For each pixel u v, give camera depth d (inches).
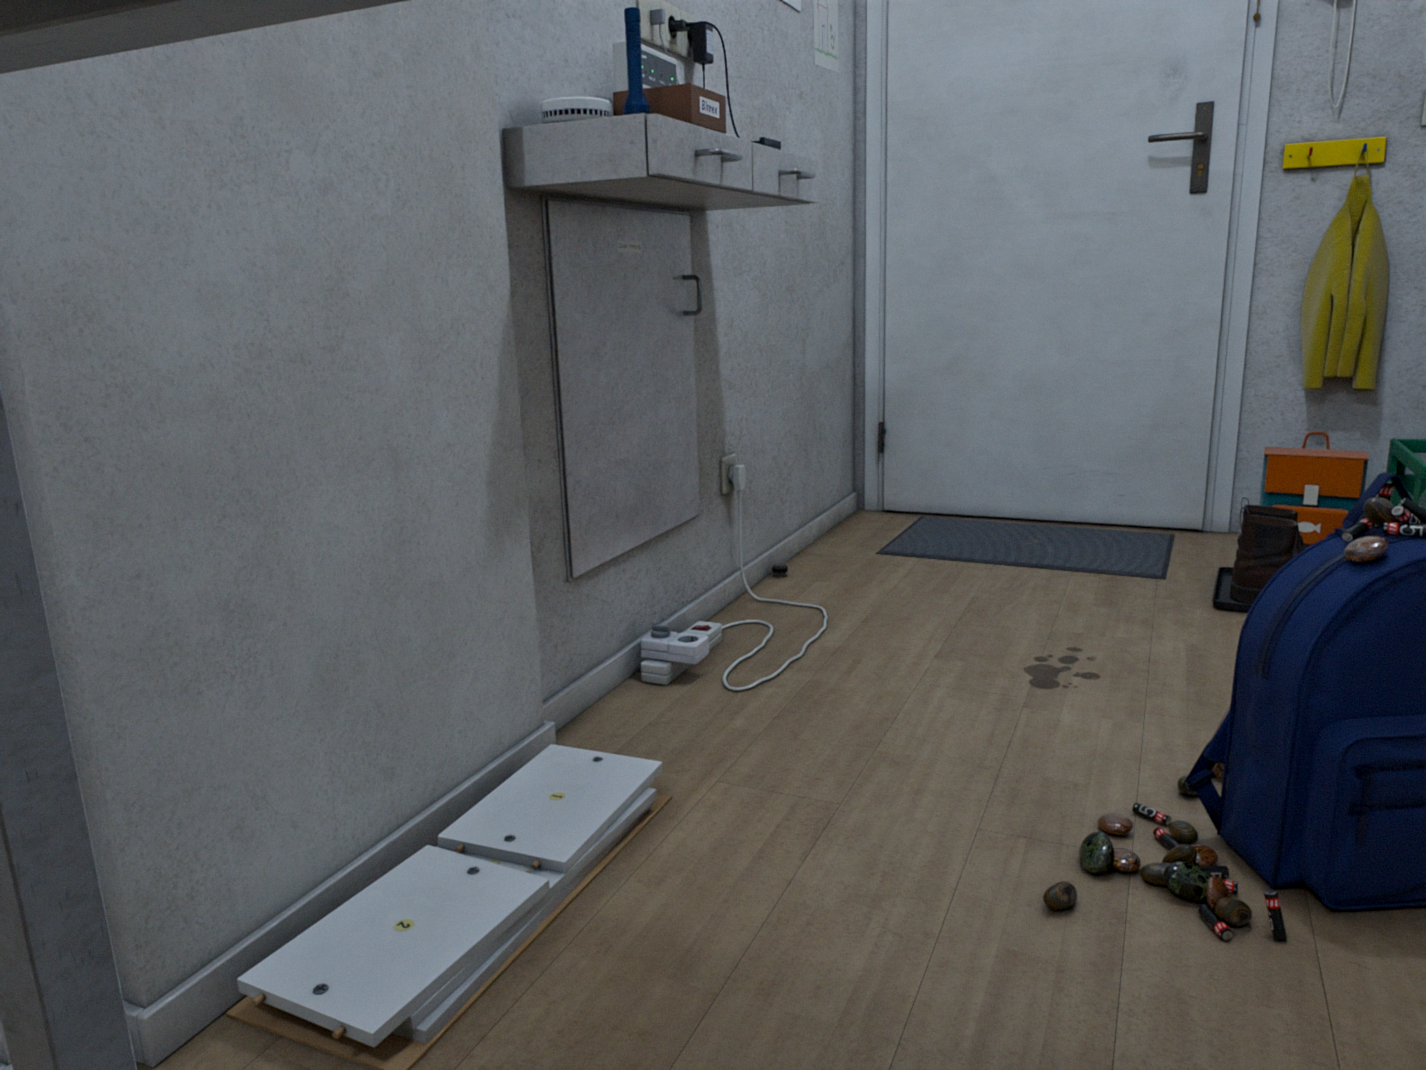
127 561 37.10
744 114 89.72
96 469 35.78
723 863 51.70
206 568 40.19
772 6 93.77
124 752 37.53
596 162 56.66
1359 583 44.68
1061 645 80.38
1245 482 111.29
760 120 93.10
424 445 51.41
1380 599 44.48
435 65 50.16
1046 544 109.61
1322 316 101.39
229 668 41.53
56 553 34.80
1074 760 61.42
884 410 124.58
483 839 50.76
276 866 44.54
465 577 55.20
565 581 68.21
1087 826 54.08
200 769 40.60
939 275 118.19
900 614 88.96
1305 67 100.53
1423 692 45.29
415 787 52.66
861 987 42.35
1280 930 44.25
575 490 67.77
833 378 118.38
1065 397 115.72
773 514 103.47
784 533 106.87
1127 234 109.32
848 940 45.38
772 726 67.41
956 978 42.71
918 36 113.13
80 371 35.01
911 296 120.04
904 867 50.85
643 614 78.90
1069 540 110.89
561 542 67.42
